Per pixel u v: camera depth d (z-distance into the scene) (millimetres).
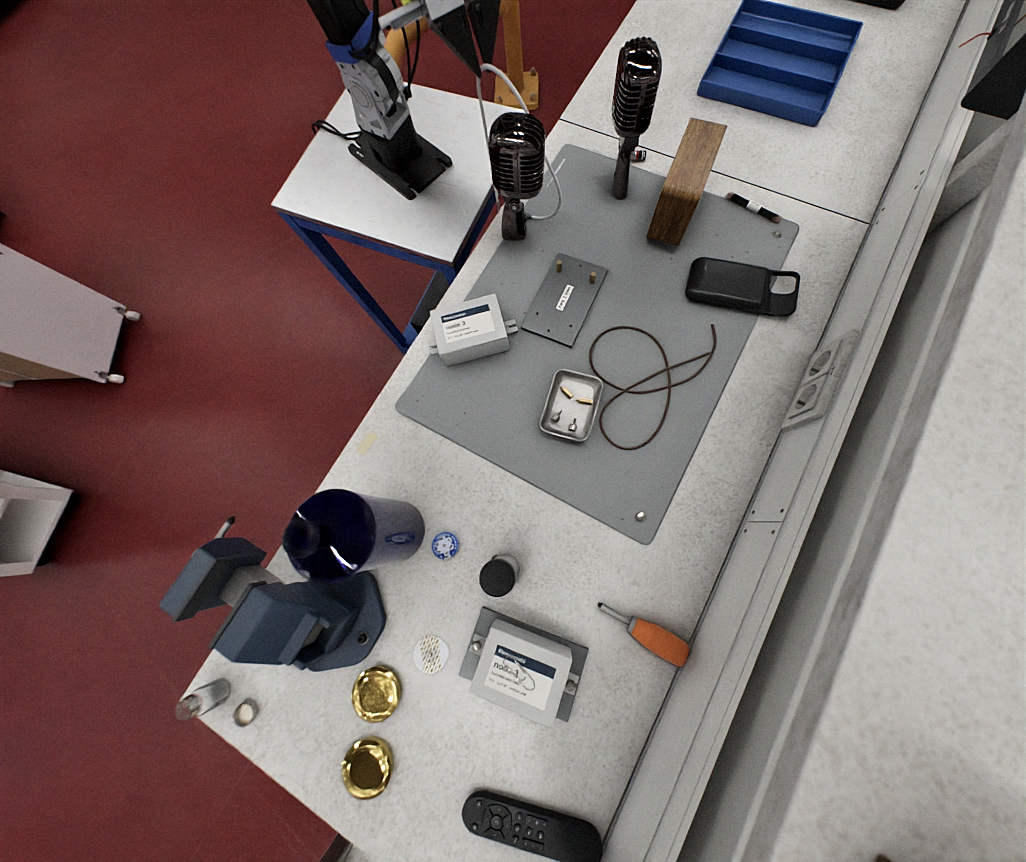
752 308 590
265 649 431
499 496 566
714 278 598
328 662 517
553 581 532
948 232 535
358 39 569
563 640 507
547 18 2047
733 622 433
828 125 675
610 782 472
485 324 581
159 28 2282
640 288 626
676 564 525
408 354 633
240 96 2091
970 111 541
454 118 804
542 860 459
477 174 765
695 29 752
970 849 170
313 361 1667
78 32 2334
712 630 466
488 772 485
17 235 1979
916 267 567
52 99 2208
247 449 1593
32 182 2061
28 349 1420
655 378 588
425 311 1314
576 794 472
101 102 2169
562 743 486
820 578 438
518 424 588
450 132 796
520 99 476
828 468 443
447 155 769
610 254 646
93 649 1449
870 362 468
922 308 506
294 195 789
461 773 487
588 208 671
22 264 1409
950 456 209
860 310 514
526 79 1913
